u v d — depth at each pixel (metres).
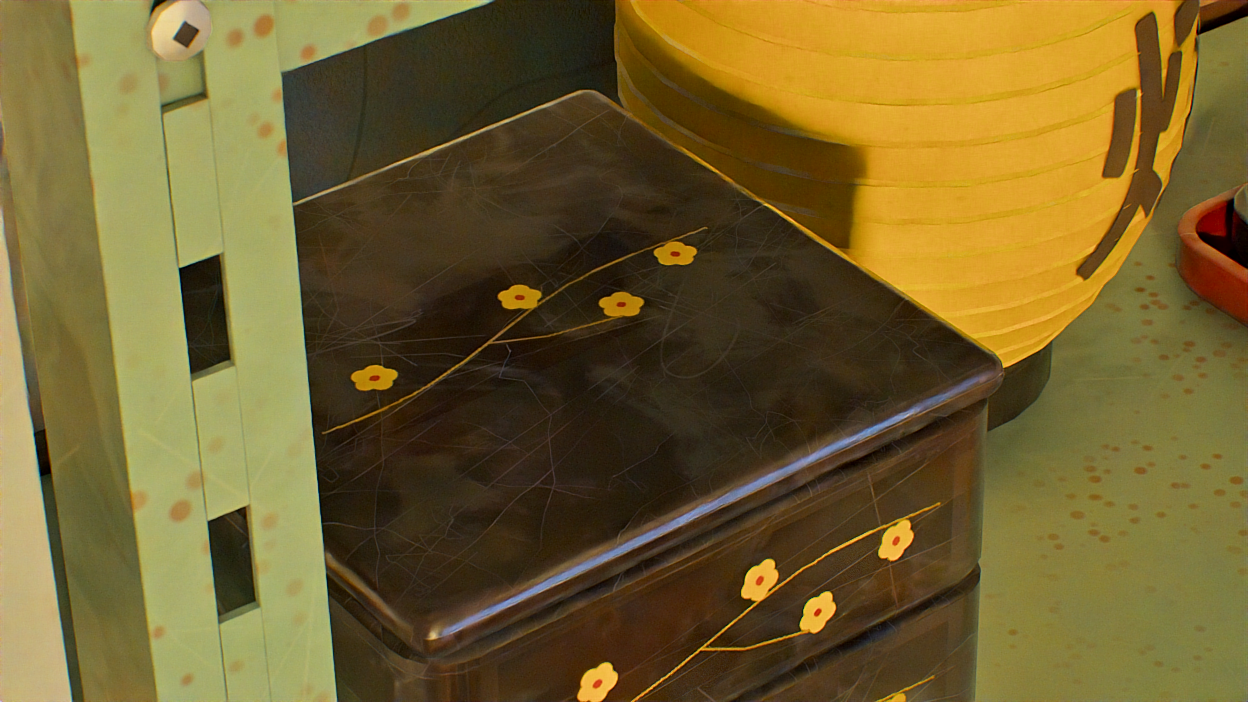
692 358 0.814
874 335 0.820
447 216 0.868
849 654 0.826
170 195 0.550
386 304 0.836
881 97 0.970
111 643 0.609
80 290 0.561
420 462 0.783
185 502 0.581
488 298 0.837
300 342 0.579
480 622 0.743
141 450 0.570
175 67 0.543
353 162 1.109
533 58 1.131
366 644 0.759
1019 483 1.061
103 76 0.532
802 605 0.806
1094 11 0.976
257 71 0.548
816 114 0.977
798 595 0.804
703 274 0.843
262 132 0.554
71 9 0.523
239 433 0.580
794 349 0.816
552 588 0.752
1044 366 1.095
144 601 0.586
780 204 0.997
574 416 0.796
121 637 0.603
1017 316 1.029
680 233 0.859
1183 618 1.006
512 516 0.766
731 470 0.778
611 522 0.763
